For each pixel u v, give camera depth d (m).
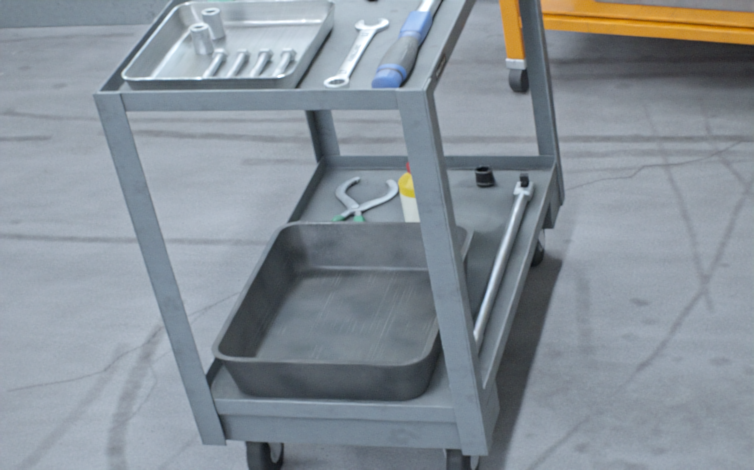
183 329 2.407
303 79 2.202
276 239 2.741
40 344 3.040
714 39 3.417
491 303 2.652
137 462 2.724
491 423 2.495
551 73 3.730
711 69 3.671
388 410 2.443
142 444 2.763
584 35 3.875
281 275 2.744
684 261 3.051
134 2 4.146
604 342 2.870
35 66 4.046
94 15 4.191
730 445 2.606
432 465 2.643
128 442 2.771
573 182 3.326
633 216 3.197
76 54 4.078
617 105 3.574
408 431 2.477
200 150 3.596
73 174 3.566
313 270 2.805
